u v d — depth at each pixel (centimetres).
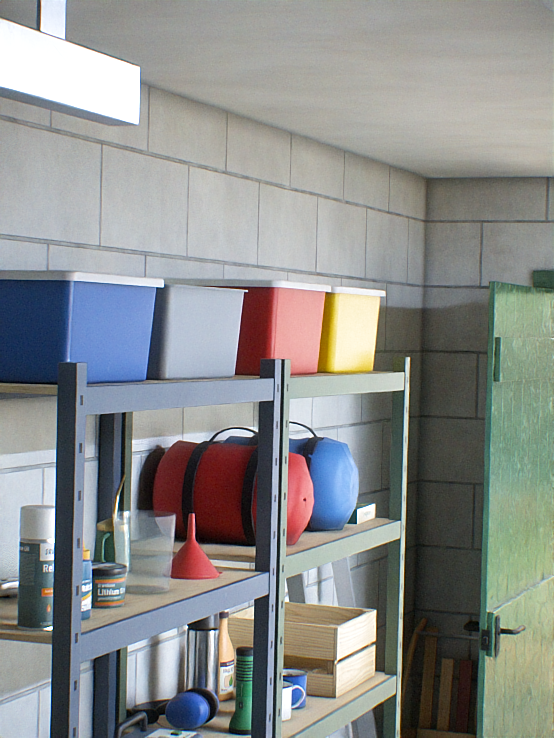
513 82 362.2
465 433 584.8
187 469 378.8
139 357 304.6
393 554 436.5
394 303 558.6
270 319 364.4
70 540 269.3
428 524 590.2
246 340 366.5
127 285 297.3
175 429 400.7
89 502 361.0
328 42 318.0
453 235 585.3
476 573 584.1
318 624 439.4
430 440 589.4
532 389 537.4
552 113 410.6
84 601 287.6
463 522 585.6
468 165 541.0
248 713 369.6
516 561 524.4
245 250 437.4
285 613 442.7
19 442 332.6
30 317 280.8
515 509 520.9
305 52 330.0
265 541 350.3
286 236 464.5
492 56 329.2
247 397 335.8
